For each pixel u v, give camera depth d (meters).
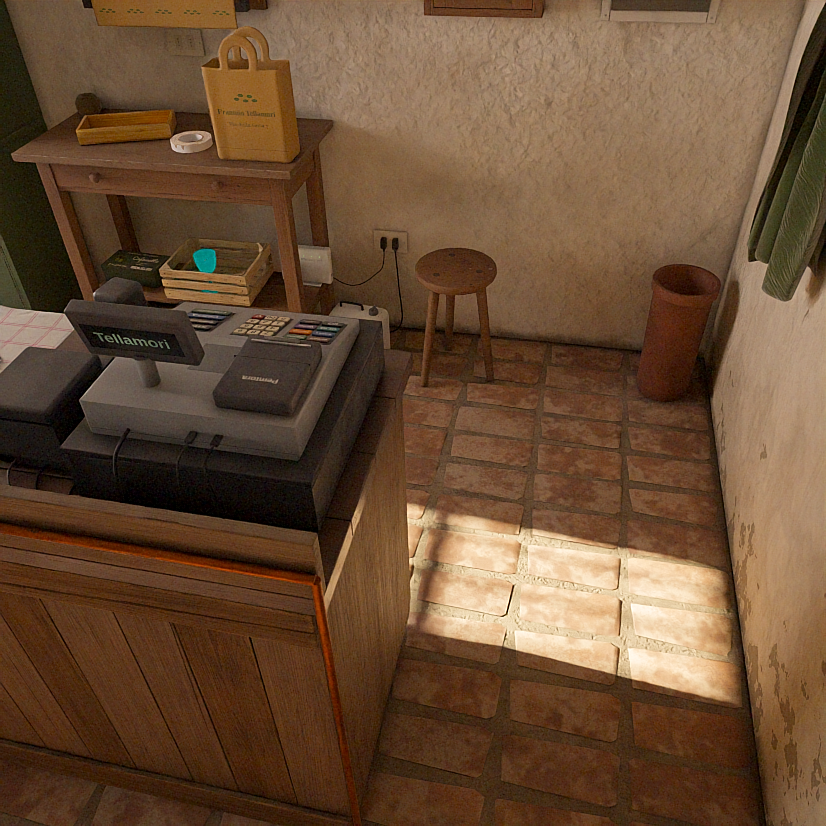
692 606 2.097
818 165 1.580
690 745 1.798
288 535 0.977
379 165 2.745
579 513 2.369
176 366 1.173
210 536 1.000
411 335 3.138
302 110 2.674
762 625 1.852
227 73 2.229
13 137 2.769
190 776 1.607
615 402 2.771
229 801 1.610
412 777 1.762
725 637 2.017
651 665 1.961
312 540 0.970
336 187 2.839
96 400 1.114
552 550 2.257
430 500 2.429
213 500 1.136
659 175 2.551
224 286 2.764
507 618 2.084
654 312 2.587
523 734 1.833
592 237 2.746
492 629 2.056
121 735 1.544
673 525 2.318
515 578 2.186
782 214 1.712
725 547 2.251
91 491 1.189
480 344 3.076
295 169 2.368
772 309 2.094
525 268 2.886
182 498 1.149
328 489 1.153
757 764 1.766
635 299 2.869
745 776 1.742
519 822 1.678
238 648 1.207
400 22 2.418
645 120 2.448
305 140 2.519
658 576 2.174
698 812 1.683
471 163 2.666
